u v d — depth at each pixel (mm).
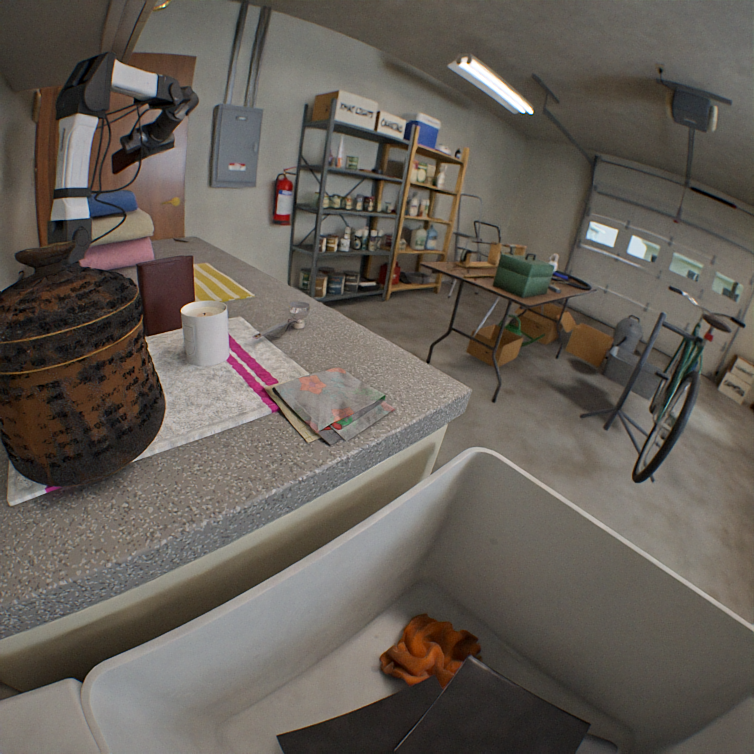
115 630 192
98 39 316
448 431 1858
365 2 1536
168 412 307
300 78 2165
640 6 767
